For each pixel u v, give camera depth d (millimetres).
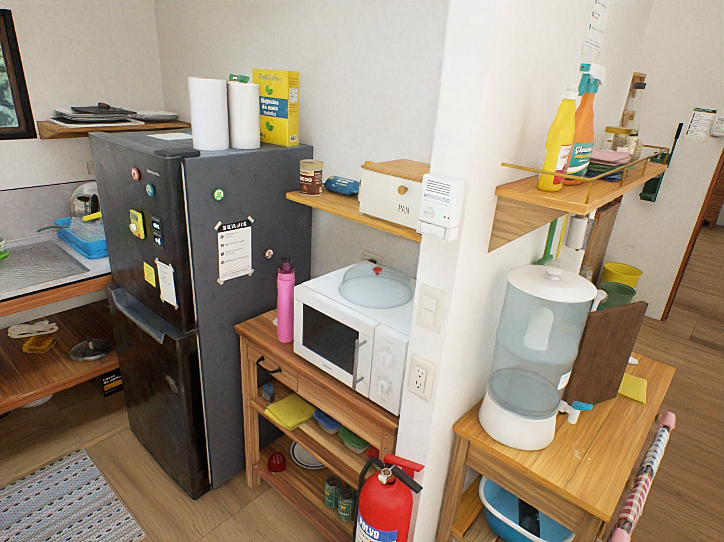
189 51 2354
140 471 2143
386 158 1701
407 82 1561
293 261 1959
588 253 3593
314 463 2052
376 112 1678
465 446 1332
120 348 2068
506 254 1230
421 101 1544
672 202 3608
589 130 1081
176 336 1654
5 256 2100
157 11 2454
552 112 1167
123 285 1918
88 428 2314
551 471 1185
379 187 1445
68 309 2606
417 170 1447
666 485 2264
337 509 1811
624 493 2203
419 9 1464
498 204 1078
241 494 2064
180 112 2561
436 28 1442
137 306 1921
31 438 2232
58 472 2097
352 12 1635
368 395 1410
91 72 2336
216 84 1538
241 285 1786
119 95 2465
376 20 1578
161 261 1612
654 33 3412
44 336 2272
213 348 1778
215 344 1779
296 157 1795
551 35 1026
